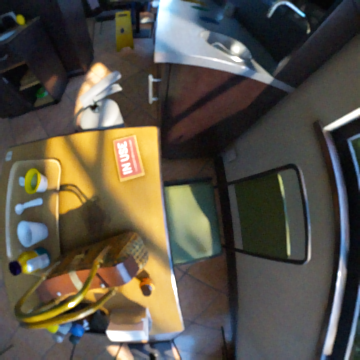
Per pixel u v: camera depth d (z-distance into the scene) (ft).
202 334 2.544
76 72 3.557
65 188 1.023
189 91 1.375
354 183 0.848
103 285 0.510
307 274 1.109
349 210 0.891
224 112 1.838
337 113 0.826
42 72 2.025
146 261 0.826
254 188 1.568
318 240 1.089
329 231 0.962
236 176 3.052
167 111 1.689
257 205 1.520
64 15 1.410
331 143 1.013
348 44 0.426
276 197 1.286
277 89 1.326
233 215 3.234
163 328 0.854
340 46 0.484
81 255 0.665
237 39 1.284
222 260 3.411
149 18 5.254
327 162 0.991
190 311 2.784
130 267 0.603
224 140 2.858
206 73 1.136
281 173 1.783
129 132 1.312
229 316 2.904
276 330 1.195
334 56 0.616
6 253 0.565
